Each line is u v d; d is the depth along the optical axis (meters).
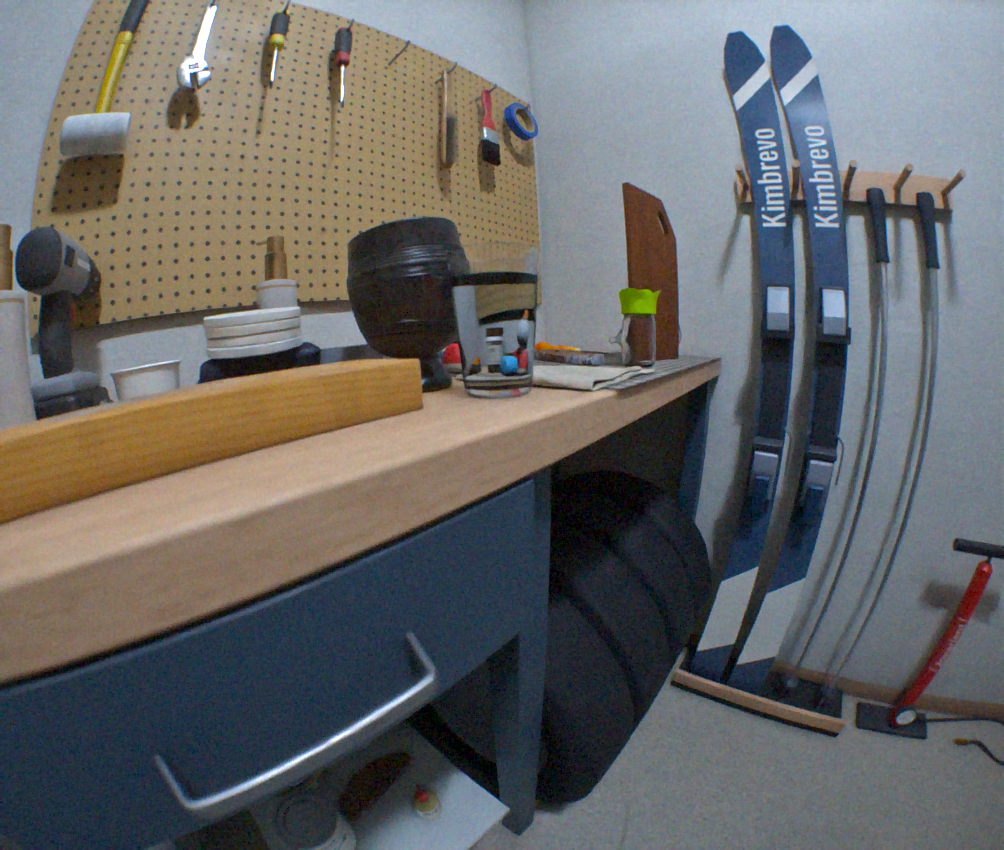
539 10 0.772
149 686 0.086
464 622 0.220
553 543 0.624
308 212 0.533
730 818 0.401
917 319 0.431
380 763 0.512
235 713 0.113
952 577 0.397
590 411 0.298
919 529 0.470
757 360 0.705
